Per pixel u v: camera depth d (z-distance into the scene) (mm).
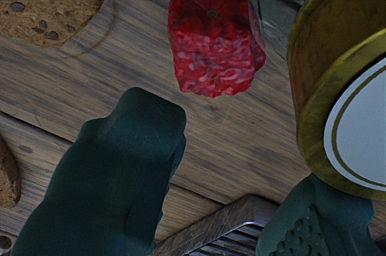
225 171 299
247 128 267
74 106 259
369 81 87
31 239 83
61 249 84
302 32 100
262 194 318
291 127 265
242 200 316
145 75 240
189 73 196
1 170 287
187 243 345
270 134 271
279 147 279
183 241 350
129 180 102
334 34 89
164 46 225
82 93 251
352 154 104
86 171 102
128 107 111
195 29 181
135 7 209
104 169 104
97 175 102
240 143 278
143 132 110
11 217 360
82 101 256
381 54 83
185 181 309
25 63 236
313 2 99
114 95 251
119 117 110
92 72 240
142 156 110
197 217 345
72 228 89
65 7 192
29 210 349
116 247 90
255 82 241
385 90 89
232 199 324
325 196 121
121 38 222
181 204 332
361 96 90
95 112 262
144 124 110
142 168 107
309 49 95
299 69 99
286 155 285
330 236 115
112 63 234
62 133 277
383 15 81
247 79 196
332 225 119
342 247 114
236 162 292
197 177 305
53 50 229
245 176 303
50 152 293
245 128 268
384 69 85
